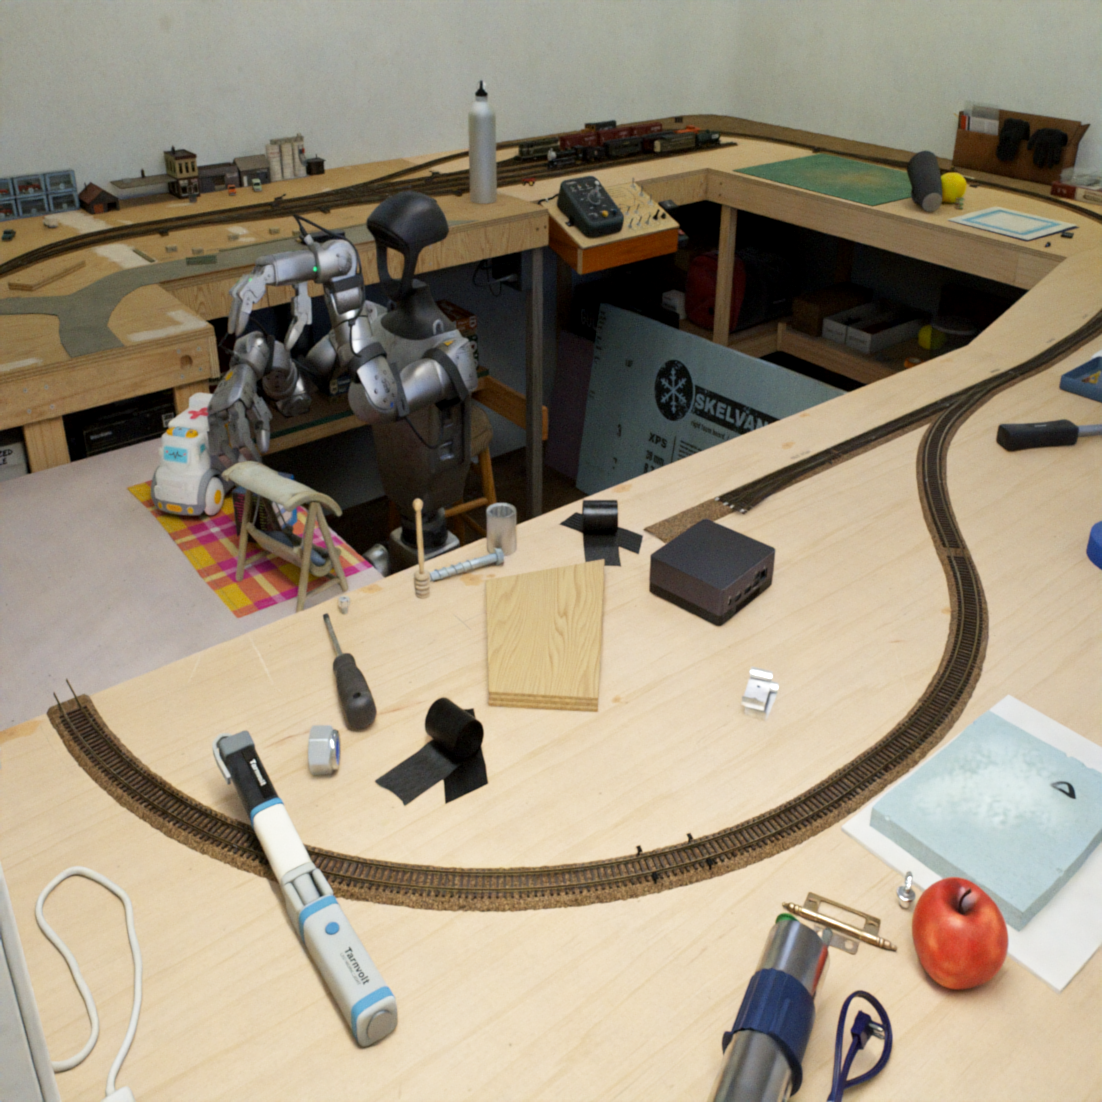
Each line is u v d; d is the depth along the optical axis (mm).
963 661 1196
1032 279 2701
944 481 1578
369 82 3457
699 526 1370
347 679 1123
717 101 4342
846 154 3650
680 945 877
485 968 858
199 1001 831
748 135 3946
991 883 900
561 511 1506
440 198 3117
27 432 2016
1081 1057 793
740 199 3420
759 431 1739
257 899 916
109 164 3039
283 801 1017
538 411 3259
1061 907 906
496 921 897
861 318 3884
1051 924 890
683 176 3445
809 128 4040
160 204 3042
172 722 1114
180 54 3067
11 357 2010
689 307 3855
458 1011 824
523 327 4204
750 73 4205
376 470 3975
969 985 826
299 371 1999
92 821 993
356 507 3966
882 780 1036
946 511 1492
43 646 1542
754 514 1501
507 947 875
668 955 869
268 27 3200
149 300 2303
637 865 943
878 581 1353
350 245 1667
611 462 3951
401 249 1814
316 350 2010
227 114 3204
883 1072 782
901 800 983
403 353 1871
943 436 1706
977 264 2812
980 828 954
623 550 1415
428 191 3174
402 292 1841
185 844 968
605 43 3999
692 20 4223
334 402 3243
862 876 940
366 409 1686
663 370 3710
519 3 3715
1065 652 1225
